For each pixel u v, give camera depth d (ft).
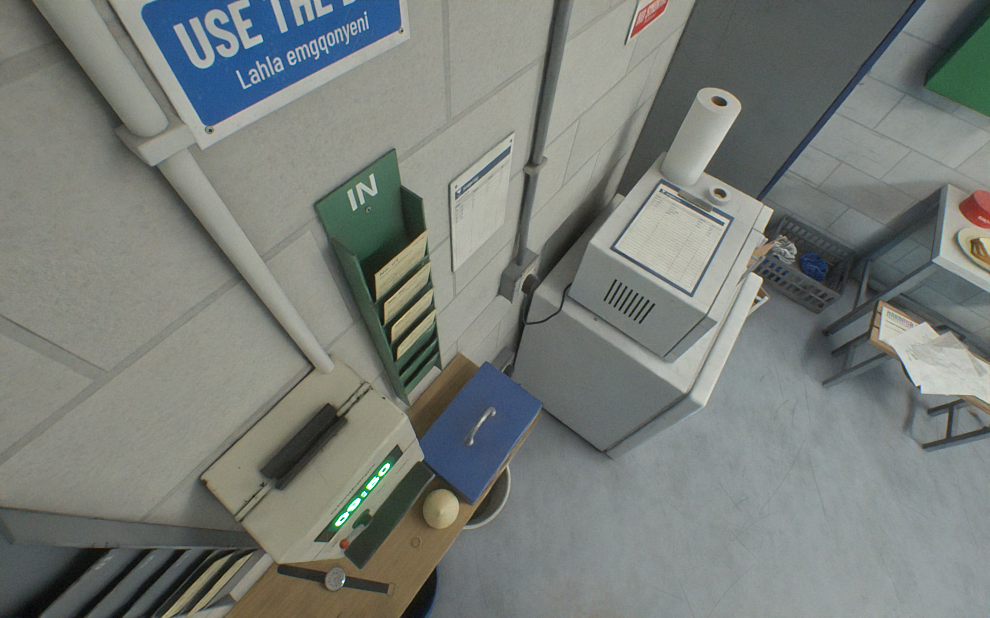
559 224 3.961
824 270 8.097
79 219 0.783
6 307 0.756
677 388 3.790
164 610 1.629
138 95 0.693
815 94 3.442
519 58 1.772
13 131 0.638
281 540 1.440
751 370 7.064
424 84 1.382
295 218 1.244
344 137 1.227
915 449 6.576
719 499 5.936
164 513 1.479
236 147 0.970
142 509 1.370
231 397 1.446
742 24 3.427
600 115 3.138
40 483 1.004
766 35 3.377
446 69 1.430
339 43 1.027
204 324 1.176
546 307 4.241
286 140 1.072
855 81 3.228
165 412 1.230
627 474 6.009
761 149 3.999
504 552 5.366
